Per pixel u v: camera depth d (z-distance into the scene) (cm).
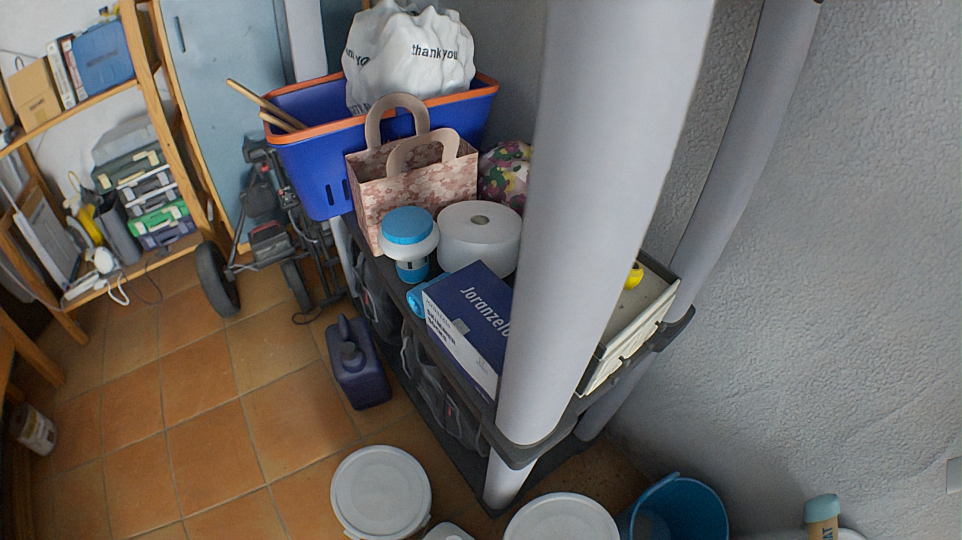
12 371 74.8
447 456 93.1
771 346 48.8
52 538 39.3
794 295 43.2
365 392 94.8
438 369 72.5
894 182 26.5
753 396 54.1
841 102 29.3
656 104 13.9
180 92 96.7
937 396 23.6
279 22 108.0
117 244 100.8
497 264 56.2
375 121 59.6
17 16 49.1
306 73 74.4
